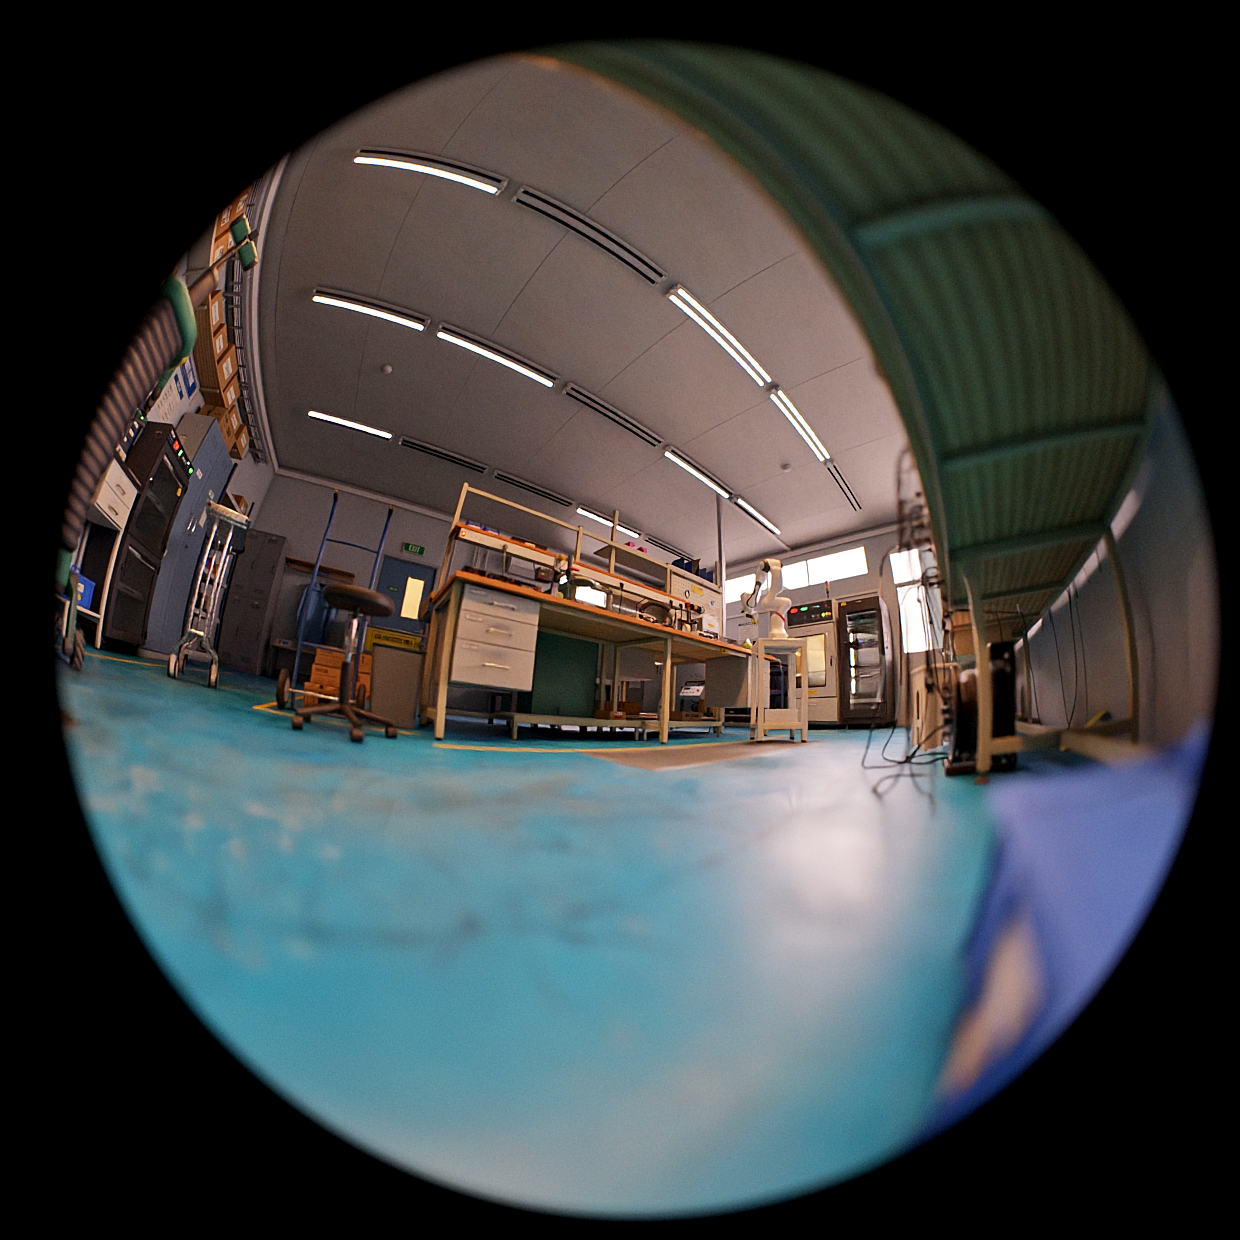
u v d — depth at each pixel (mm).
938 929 174
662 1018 148
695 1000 167
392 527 4496
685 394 2896
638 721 2533
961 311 193
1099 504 316
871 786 847
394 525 4519
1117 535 327
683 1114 58
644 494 4654
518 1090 68
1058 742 443
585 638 2729
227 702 800
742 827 610
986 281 126
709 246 1426
